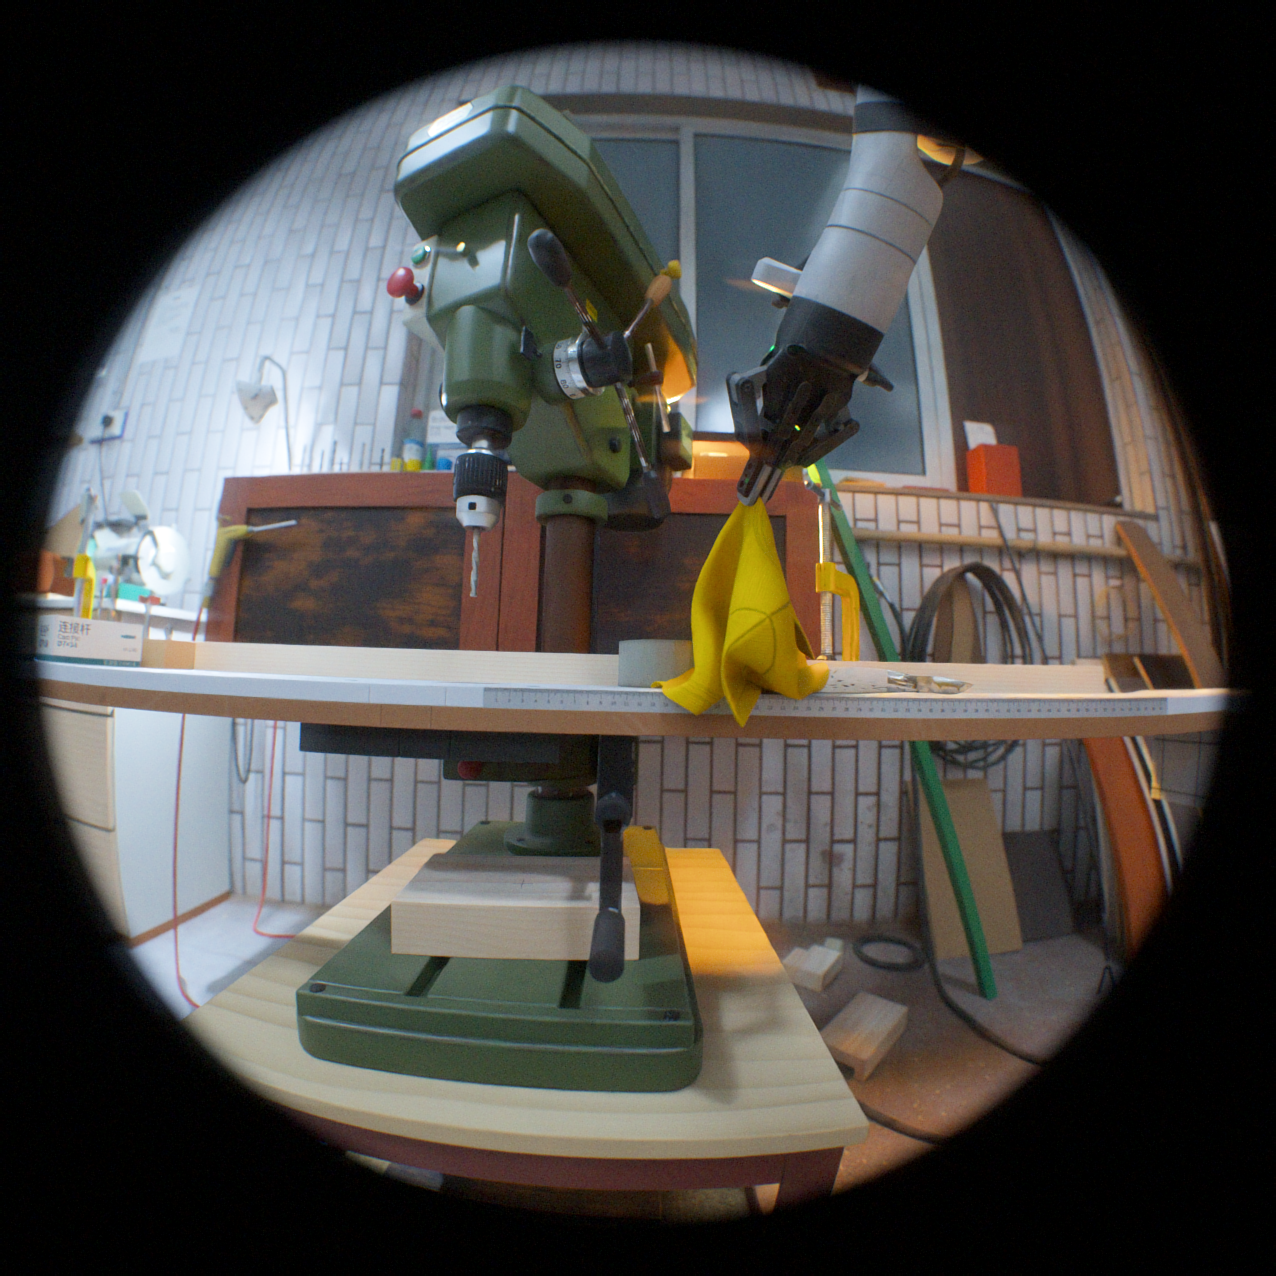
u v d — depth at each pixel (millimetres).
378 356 1504
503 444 587
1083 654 1439
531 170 507
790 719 394
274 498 1051
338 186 1568
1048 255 1689
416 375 1613
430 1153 278
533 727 392
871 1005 938
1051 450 1610
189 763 1217
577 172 532
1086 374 1641
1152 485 1494
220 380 1496
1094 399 1632
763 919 1368
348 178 1571
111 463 1472
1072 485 1600
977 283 1666
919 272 1657
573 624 698
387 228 1548
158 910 1058
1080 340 1654
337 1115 270
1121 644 1442
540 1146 271
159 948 988
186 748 1208
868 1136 640
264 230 1552
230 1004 352
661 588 1046
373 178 1569
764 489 434
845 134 1719
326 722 391
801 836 1389
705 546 1055
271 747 1398
